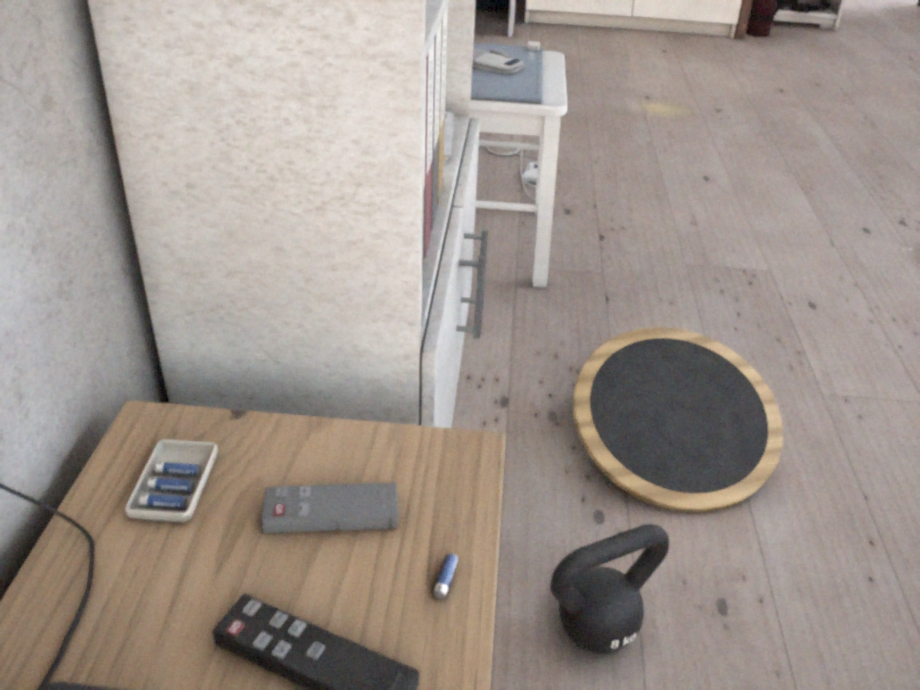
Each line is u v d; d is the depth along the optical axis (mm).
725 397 1596
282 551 753
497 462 859
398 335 999
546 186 1909
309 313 991
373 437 882
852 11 4652
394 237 923
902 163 2825
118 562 734
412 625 694
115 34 816
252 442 868
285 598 711
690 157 2776
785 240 2319
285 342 1018
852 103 3319
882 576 1360
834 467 1572
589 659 1217
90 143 862
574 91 3272
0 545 752
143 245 955
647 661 1217
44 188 782
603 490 1502
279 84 833
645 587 1328
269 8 791
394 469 844
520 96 1809
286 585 722
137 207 927
